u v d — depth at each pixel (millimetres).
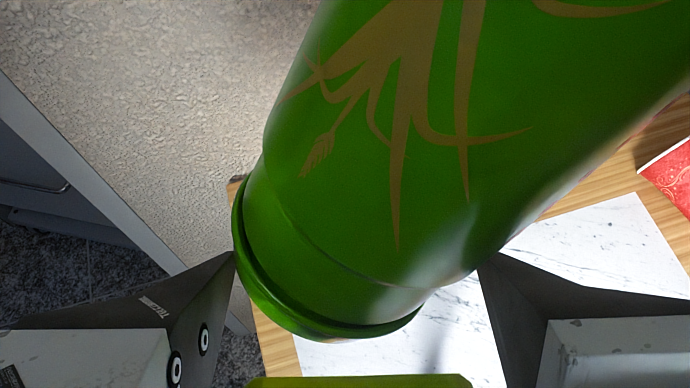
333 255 118
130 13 347
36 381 91
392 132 92
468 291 471
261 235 136
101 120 427
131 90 408
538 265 479
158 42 375
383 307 135
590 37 71
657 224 493
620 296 115
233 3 365
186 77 414
